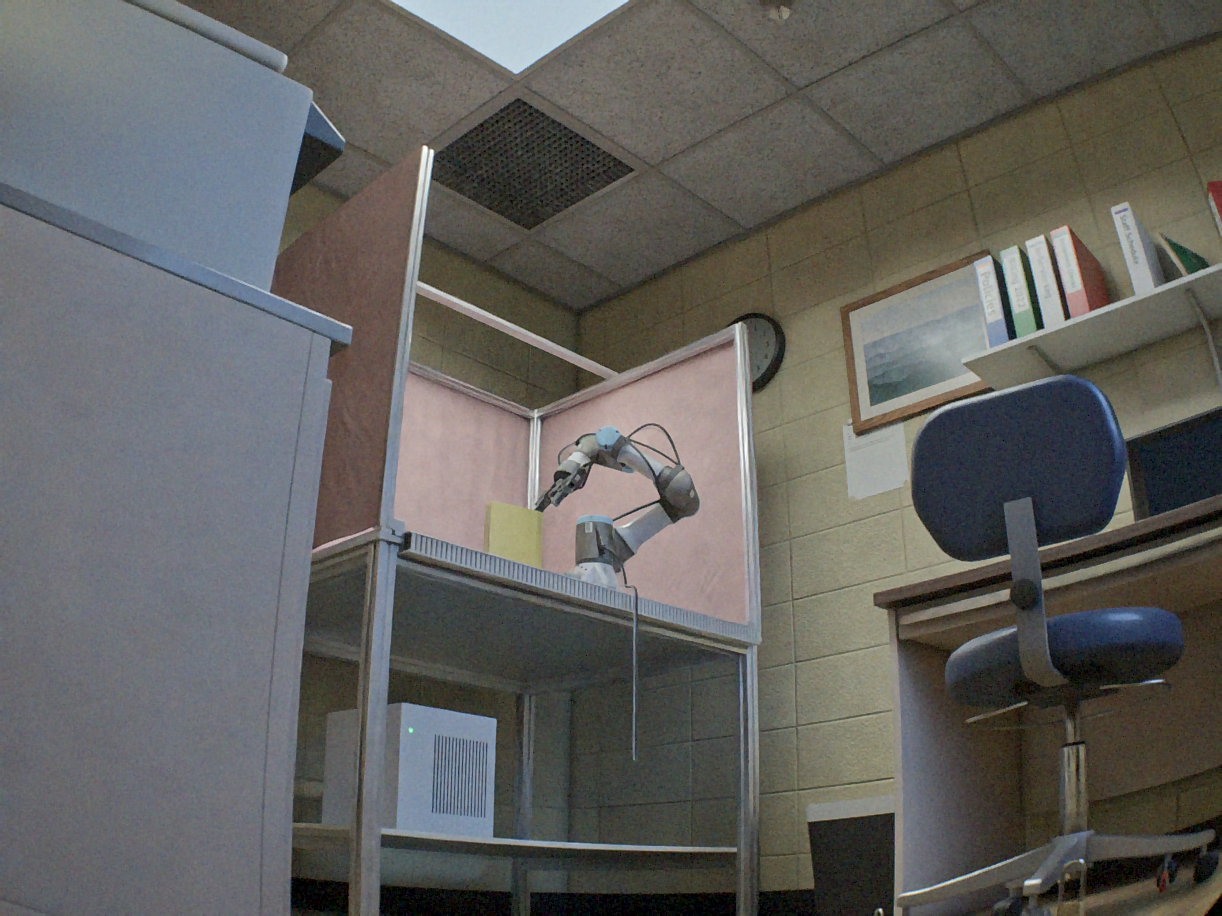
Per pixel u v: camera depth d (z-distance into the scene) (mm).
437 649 2983
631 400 3544
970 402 1488
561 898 3499
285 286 2800
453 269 4052
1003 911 1543
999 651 1394
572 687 3250
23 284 699
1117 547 1872
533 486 3714
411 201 2425
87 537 689
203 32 998
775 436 3552
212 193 956
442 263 4019
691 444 3291
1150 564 1813
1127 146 2853
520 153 3527
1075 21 2753
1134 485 2442
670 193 3726
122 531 712
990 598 2027
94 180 861
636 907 3293
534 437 3790
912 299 3295
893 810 2452
